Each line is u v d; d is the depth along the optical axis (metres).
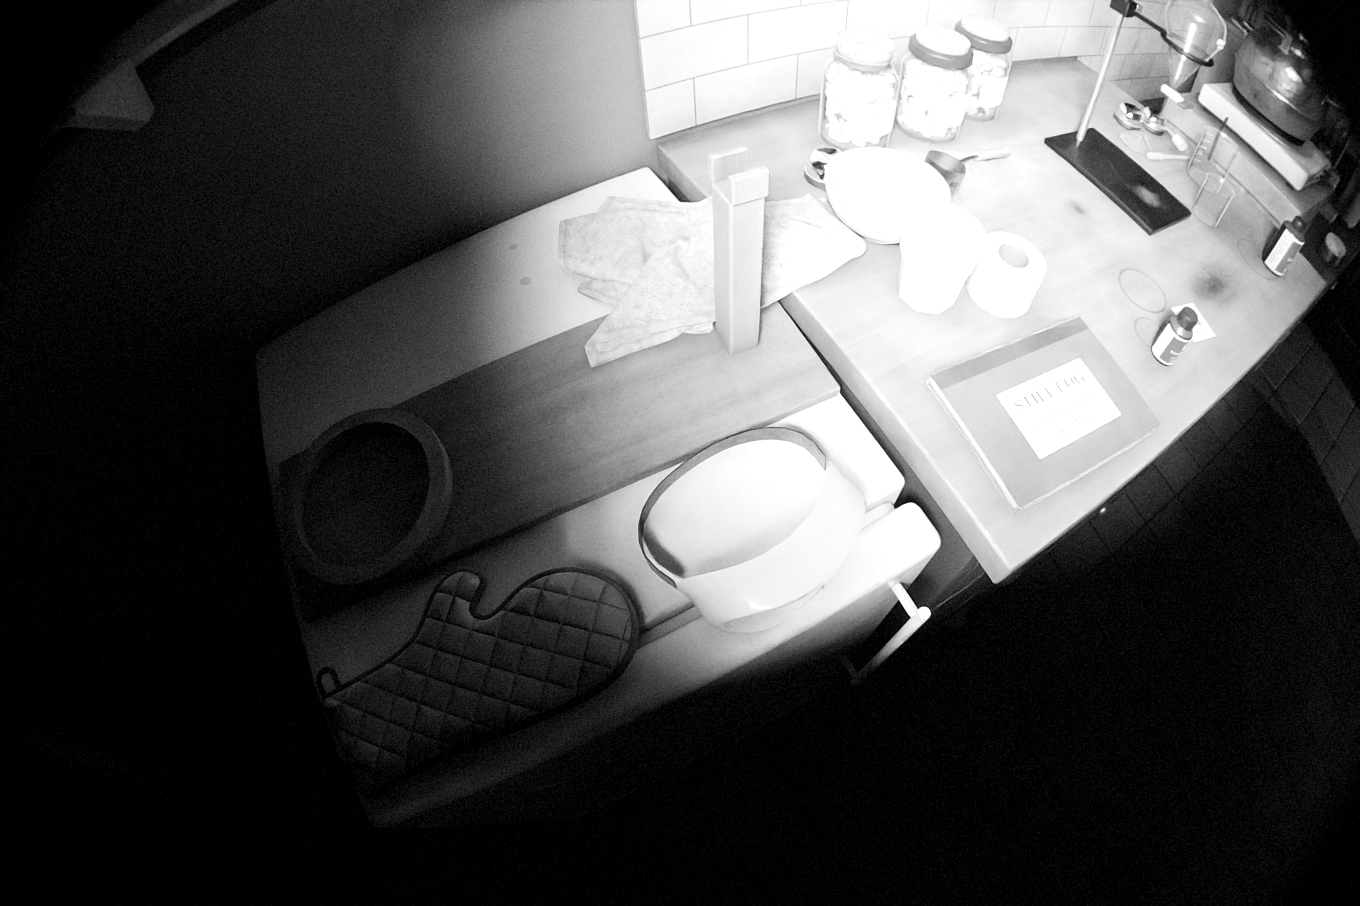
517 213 0.762
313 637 0.519
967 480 0.539
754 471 0.584
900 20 0.742
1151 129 0.823
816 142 0.765
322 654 0.511
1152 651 1.277
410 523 0.555
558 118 0.677
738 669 0.527
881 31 0.749
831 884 1.106
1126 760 1.163
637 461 0.577
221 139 0.463
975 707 1.262
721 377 0.615
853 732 1.256
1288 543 1.367
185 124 0.422
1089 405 0.554
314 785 1.199
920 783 1.195
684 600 0.533
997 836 1.123
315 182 0.574
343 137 0.552
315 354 0.674
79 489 0.630
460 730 0.459
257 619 1.121
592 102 0.680
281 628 1.192
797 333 0.637
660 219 0.713
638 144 0.764
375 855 1.130
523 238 0.738
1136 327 0.618
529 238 0.737
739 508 0.568
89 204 0.400
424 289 0.708
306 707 1.288
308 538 0.550
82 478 0.623
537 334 0.666
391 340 0.675
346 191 0.606
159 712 1.161
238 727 1.252
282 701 1.291
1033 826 1.123
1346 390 1.617
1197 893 0.964
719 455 0.593
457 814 0.531
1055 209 0.709
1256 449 1.516
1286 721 1.128
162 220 0.481
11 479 0.522
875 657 0.709
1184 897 0.968
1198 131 0.851
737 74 0.727
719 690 0.571
